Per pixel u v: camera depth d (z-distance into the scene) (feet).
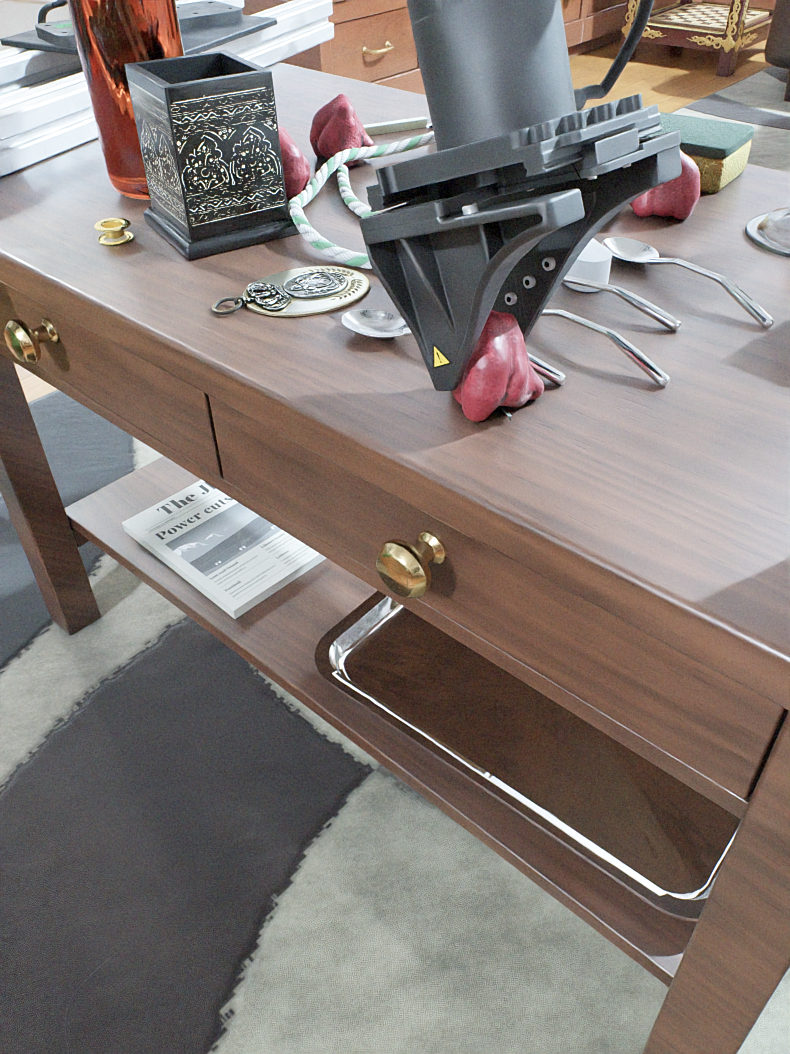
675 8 10.800
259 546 3.041
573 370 1.491
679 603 1.068
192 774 2.995
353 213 2.062
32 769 3.024
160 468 3.470
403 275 1.275
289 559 2.987
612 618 1.309
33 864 2.757
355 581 2.953
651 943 2.018
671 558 1.123
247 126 1.794
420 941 2.550
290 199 2.120
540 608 1.413
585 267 1.688
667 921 2.056
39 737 3.126
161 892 2.678
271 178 1.881
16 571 3.798
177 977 2.487
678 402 1.407
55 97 2.364
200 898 2.660
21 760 3.053
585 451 1.308
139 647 3.446
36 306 2.165
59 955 2.542
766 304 1.664
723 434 1.335
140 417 2.080
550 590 1.374
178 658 3.398
